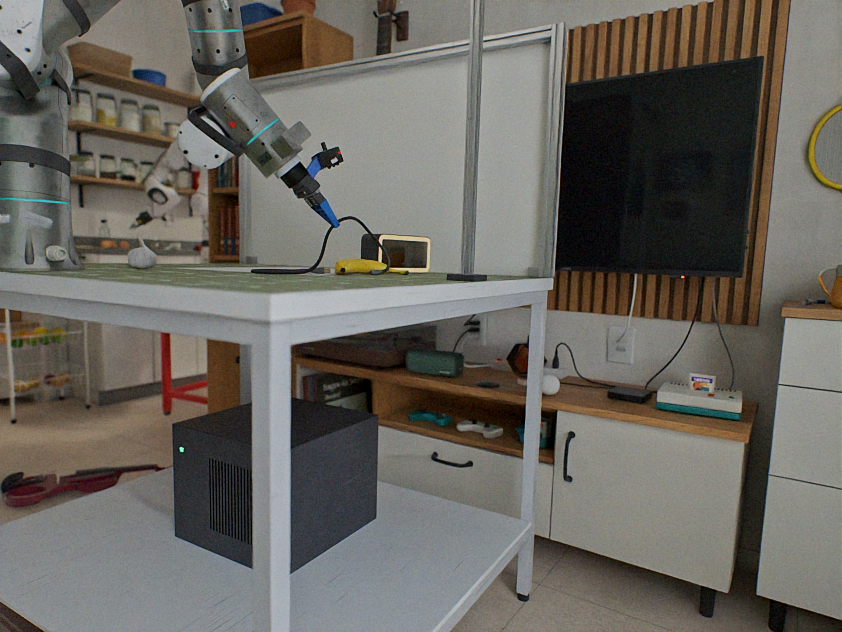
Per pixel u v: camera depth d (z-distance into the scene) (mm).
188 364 3658
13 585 1155
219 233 2567
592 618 1470
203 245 3076
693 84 1534
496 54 1478
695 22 1666
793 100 1563
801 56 1546
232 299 648
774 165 1596
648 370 1831
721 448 1384
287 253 1907
